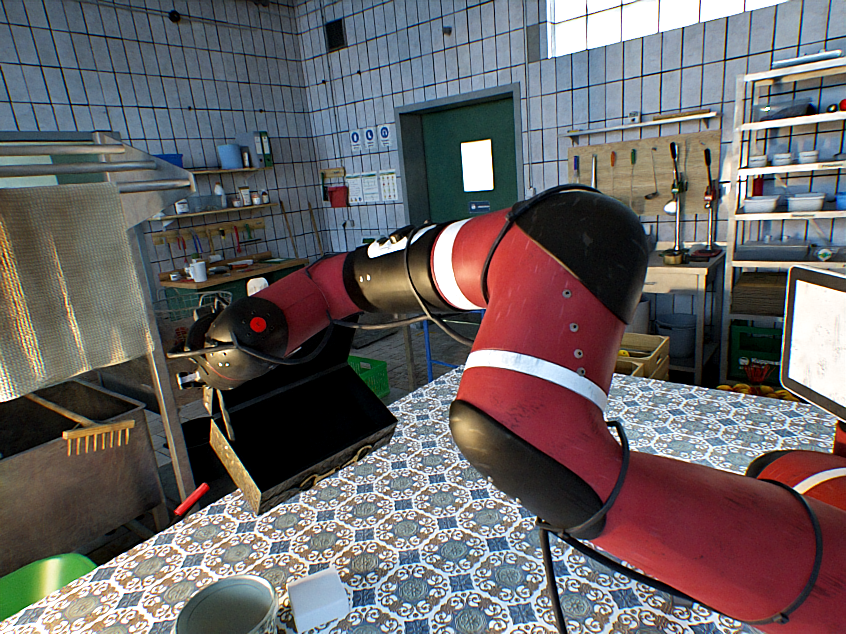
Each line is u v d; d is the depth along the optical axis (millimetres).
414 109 4986
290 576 1037
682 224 3871
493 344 377
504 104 4798
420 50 4803
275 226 5627
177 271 4833
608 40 3973
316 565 1059
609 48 3864
